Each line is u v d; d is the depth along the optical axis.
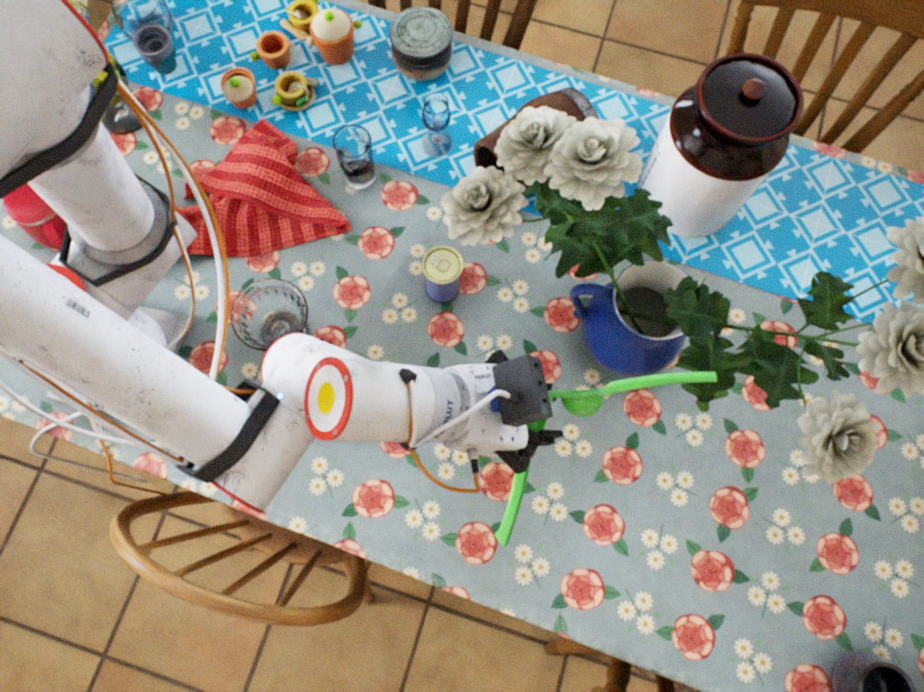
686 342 1.080
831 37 2.170
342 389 0.637
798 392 0.725
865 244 1.128
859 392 1.057
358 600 1.077
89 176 0.668
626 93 1.214
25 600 1.682
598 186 0.634
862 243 1.129
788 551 0.988
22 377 1.063
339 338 1.082
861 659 0.902
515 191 0.678
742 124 0.904
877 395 1.055
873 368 0.630
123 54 1.237
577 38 2.168
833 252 1.124
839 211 1.146
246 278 1.111
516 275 1.113
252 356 1.073
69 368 0.579
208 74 1.225
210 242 1.115
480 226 0.674
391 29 1.151
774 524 0.999
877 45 2.161
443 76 1.224
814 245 1.128
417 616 1.671
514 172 0.697
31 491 1.760
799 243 1.129
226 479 0.690
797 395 0.721
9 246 0.549
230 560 1.709
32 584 1.693
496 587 0.974
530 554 0.987
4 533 1.728
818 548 0.989
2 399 1.053
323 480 1.017
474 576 0.978
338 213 1.128
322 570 1.702
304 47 1.242
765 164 0.956
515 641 1.655
